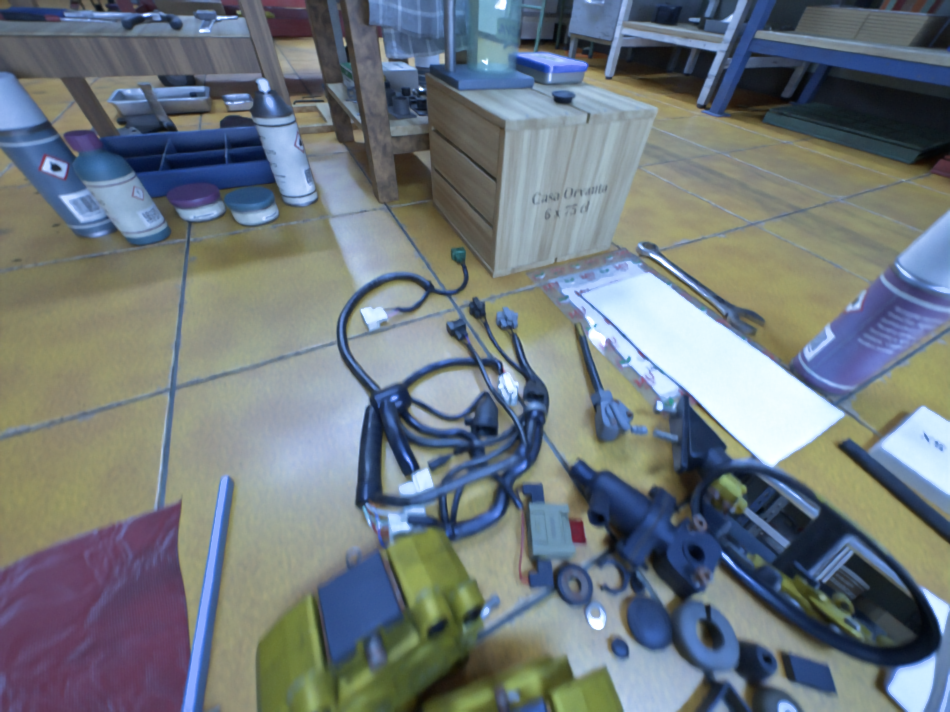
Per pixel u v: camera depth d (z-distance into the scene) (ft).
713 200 2.625
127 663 0.750
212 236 1.943
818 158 3.470
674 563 0.852
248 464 1.067
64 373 1.260
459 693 0.609
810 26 3.911
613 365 1.425
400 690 0.637
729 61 4.417
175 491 1.002
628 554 0.879
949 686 0.799
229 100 3.709
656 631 0.813
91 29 1.709
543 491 1.013
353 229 2.061
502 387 1.228
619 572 0.921
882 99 4.614
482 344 1.483
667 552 0.869
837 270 2.025
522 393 1.304
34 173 1.617
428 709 0.609
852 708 0.765
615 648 0.797
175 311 1.509
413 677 0.644
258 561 0.896
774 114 4.236
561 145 1.452
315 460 1.087
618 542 0.900
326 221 2.109
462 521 0.957
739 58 4.091
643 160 3.161
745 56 4.065
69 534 0.915
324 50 2.627
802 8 5.014
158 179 2.132
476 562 0.919
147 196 1.766
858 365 1.248
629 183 1.766
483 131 1.456
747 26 3.940
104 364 1.297
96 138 1.562
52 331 1.394
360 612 0.623
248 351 1.376
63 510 0.954
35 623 0.789
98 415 1.153
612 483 0.966
